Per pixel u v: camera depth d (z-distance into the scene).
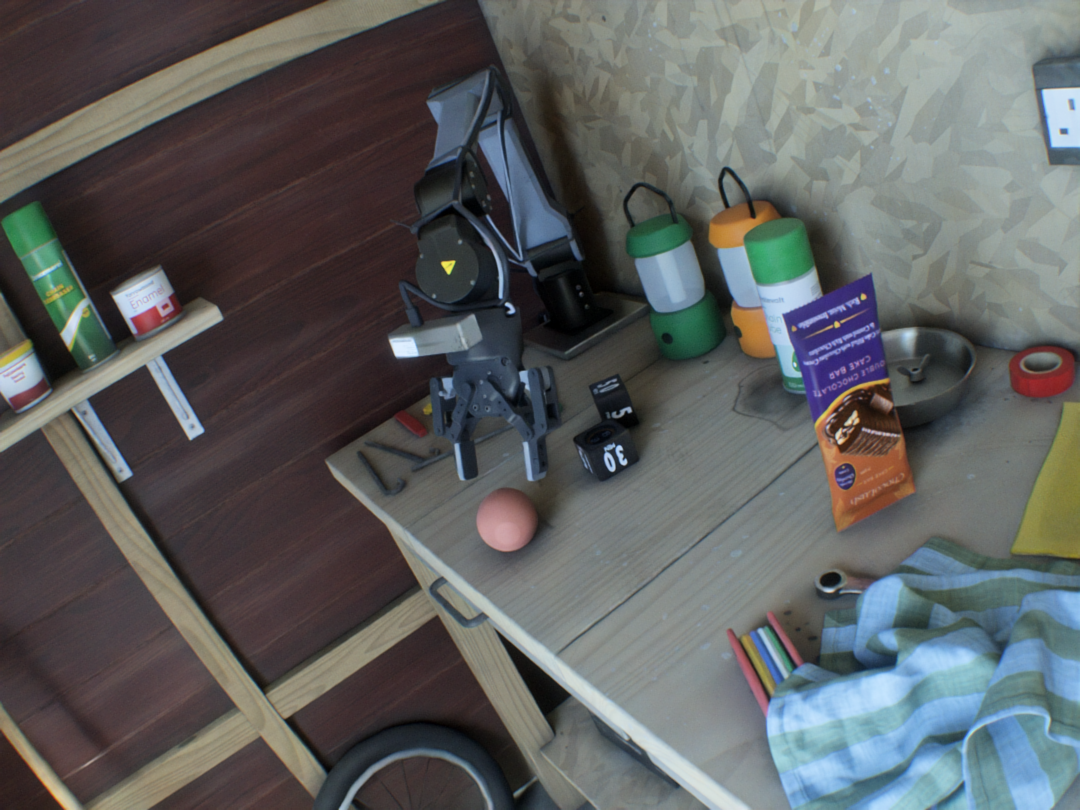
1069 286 0.673
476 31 1.220
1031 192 0.659
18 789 1.036
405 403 1.277
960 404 0.722
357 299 1.206
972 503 0.603
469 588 0.773
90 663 1.078
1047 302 0.702
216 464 1.137
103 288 1.012
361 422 1.244
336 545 1.258
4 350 0.934
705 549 0.688
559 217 1.144
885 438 0.607
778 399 0.858
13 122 0.907
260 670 1.224
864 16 0.703
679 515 0.745
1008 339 0.764
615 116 1.100
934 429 0.706
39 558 1.020
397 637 1.318
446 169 0.757
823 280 0.946
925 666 0.422
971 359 0.713
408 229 1.227
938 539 0.575
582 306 1.210
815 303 0.566
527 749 1.386
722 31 0.859
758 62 0.844
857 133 0.789
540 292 1.257
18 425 0.848
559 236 1.163
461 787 1.471
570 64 1.115
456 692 1.425
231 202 1.083
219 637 1.155
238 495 1.163
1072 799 0.364
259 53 1.040
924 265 0.808
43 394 0.902
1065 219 0.643
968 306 0.787
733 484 0.756
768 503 0.710
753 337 0.941
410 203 1.221
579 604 0.686
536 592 0.723
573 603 0.690
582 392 1.056
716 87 0.916
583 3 1.019
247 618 1.200
